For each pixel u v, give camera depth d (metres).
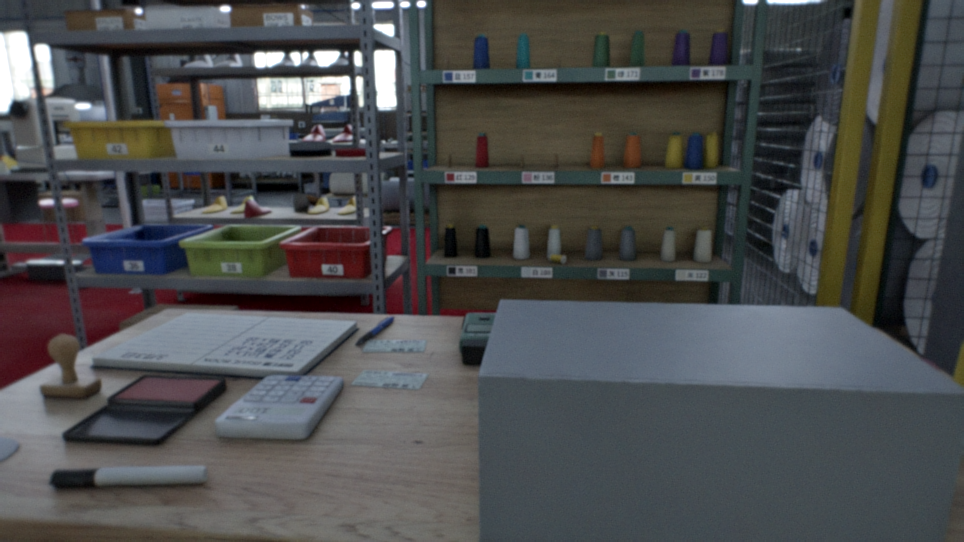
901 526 0.461
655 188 2.475
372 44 2.042
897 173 1.809
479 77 2.162
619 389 0.458
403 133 2.536
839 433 0.449
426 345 0.945
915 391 0.436
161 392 0.753
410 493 0.571
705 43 2.328
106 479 0.579
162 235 2.683
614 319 0.597
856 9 1.732
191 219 3.791
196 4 3.913
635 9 2.326
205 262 2.324
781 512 0.468
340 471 0.607
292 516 0.539
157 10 2.178
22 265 4.582
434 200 2.561
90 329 3.402
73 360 0.770
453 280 2.656
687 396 0.454
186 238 2.454
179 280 2.312
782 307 0.631
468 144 2.511
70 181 4.005
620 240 2.539
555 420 0.470
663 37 2.339
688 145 2.212
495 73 2.153
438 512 0.543
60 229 2.311
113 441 0.661
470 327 0.935
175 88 9.455
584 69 2.119
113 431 0.682
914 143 2.803
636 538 0.486
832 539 0.469
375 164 2.127
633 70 2.103
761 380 0.456
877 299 1.903
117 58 2.588
